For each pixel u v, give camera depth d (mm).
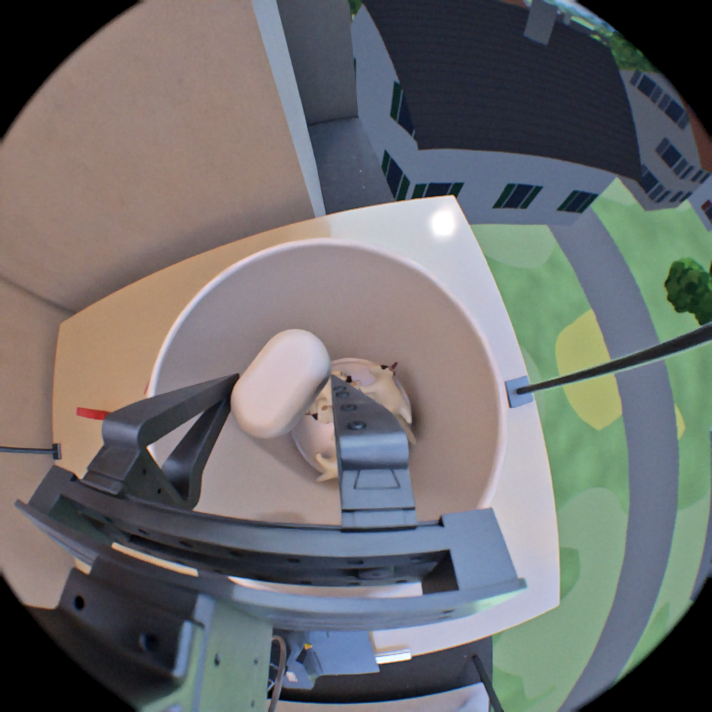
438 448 308
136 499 57
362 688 947
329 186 1832
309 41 1239
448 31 4894
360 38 6145
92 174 362
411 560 55
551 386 389
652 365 5794
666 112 2072
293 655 322
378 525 57
